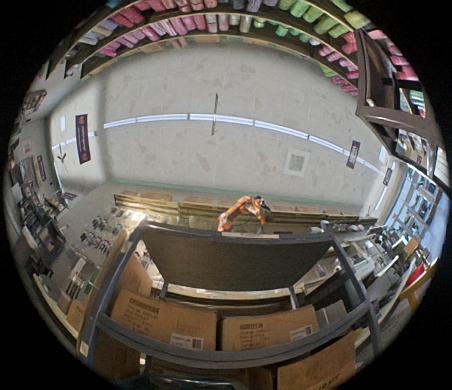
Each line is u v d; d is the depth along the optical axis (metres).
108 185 2.431
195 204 1.735
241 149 2.508
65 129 1.743
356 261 0.877
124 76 1.535
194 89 1.921
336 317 0.168
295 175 2.730
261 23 0.509
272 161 2.608
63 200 3.378
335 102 1.801
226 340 0.157
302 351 0.089
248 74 1.759
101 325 0.074
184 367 0.278
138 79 1.656
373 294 0.547
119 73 1.451
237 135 2.374
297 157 2.514
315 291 0.422
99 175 2.739
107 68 1.247
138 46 0.745
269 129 2.292
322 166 2.599
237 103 2.069
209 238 0.387
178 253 0.423
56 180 2.745
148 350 0.080
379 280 0.673
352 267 0.265
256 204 0.689
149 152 2.513
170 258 0.445
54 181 2.681
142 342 0.091
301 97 1.898
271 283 0.564
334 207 2.788
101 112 1.876
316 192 2.948
